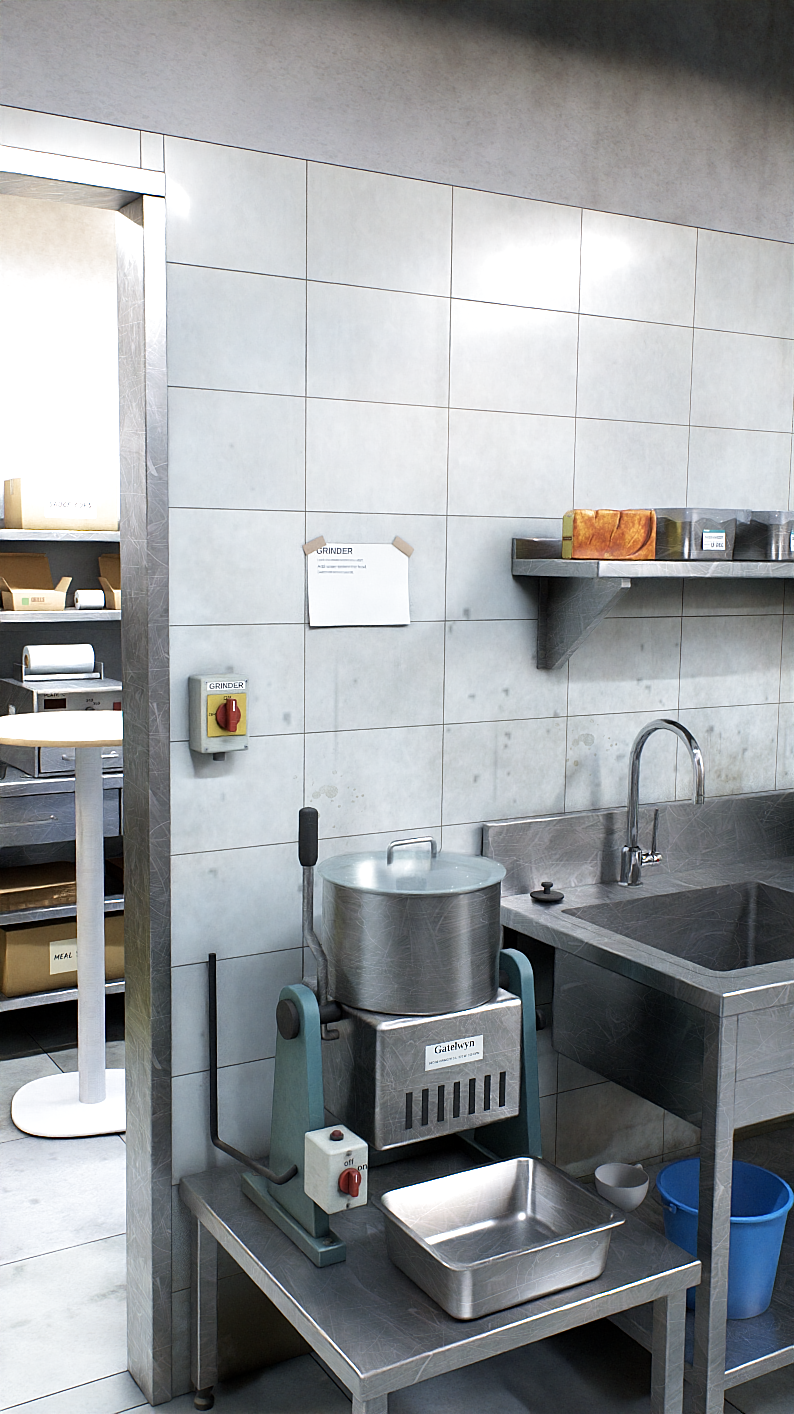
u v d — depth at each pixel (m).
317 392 2.405
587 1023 2.514
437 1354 1.908
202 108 2.246
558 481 2.692
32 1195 3.228
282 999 2.210
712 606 2.935
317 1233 2.149
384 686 2.539
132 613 2.344
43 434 4.471
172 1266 2.444
